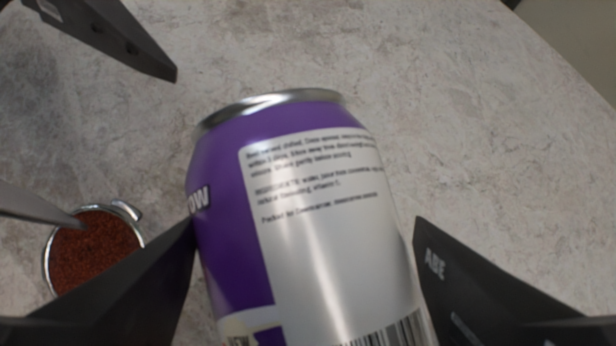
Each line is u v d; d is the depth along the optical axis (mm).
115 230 214
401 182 323
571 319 68
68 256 209
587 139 373
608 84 526
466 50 388
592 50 516
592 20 488
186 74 332
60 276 206
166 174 298
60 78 314
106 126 304
